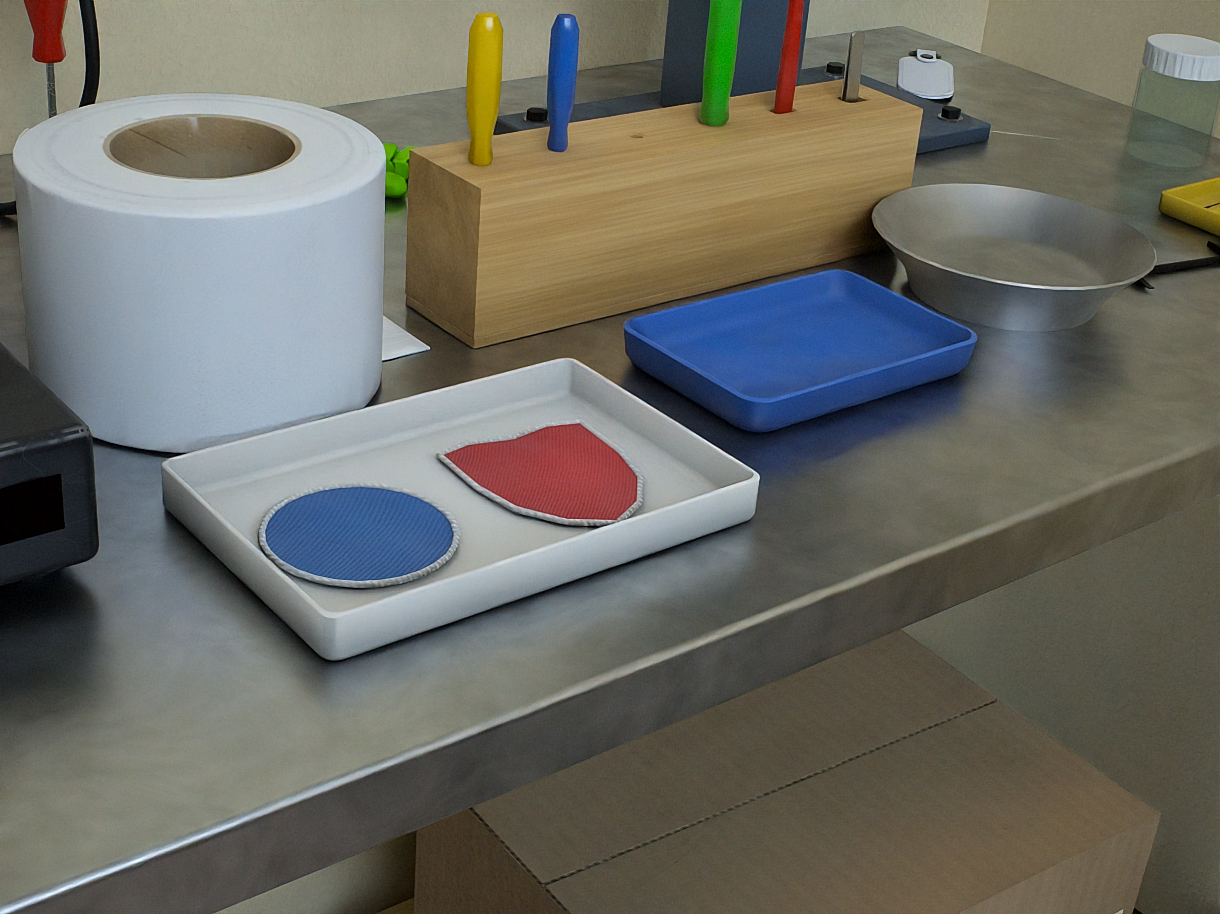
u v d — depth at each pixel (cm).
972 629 176.4
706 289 94.5
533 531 71.3
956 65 138.2
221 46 113.3
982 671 176.7
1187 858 161.7
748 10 113.2
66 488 63.5
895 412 83.9
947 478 78.5
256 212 70.8
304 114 81.2
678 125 93.1
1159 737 161.1
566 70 85.8
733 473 74.3
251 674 61.9
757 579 69.9
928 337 89.8
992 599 173.4
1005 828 126.4
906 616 73.6
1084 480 79.4
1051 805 129.0
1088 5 148.9
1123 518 81.4
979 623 175.5
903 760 132.4
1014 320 92.9
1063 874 124.4
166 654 62.5
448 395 78.0
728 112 93.6
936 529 74.5
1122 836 127.1
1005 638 173.2
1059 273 97.9
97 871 52.8
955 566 74.3
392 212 101.3
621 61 134.0
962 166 116.6
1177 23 142.7
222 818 55.2
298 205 71.8
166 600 65.4
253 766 57.5
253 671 62.0
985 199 102.5
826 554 72.0
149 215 69.9
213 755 57.9
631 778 128.2
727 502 72.3
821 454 79.6
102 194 71.0
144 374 73.2
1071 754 134.6
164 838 54.2
